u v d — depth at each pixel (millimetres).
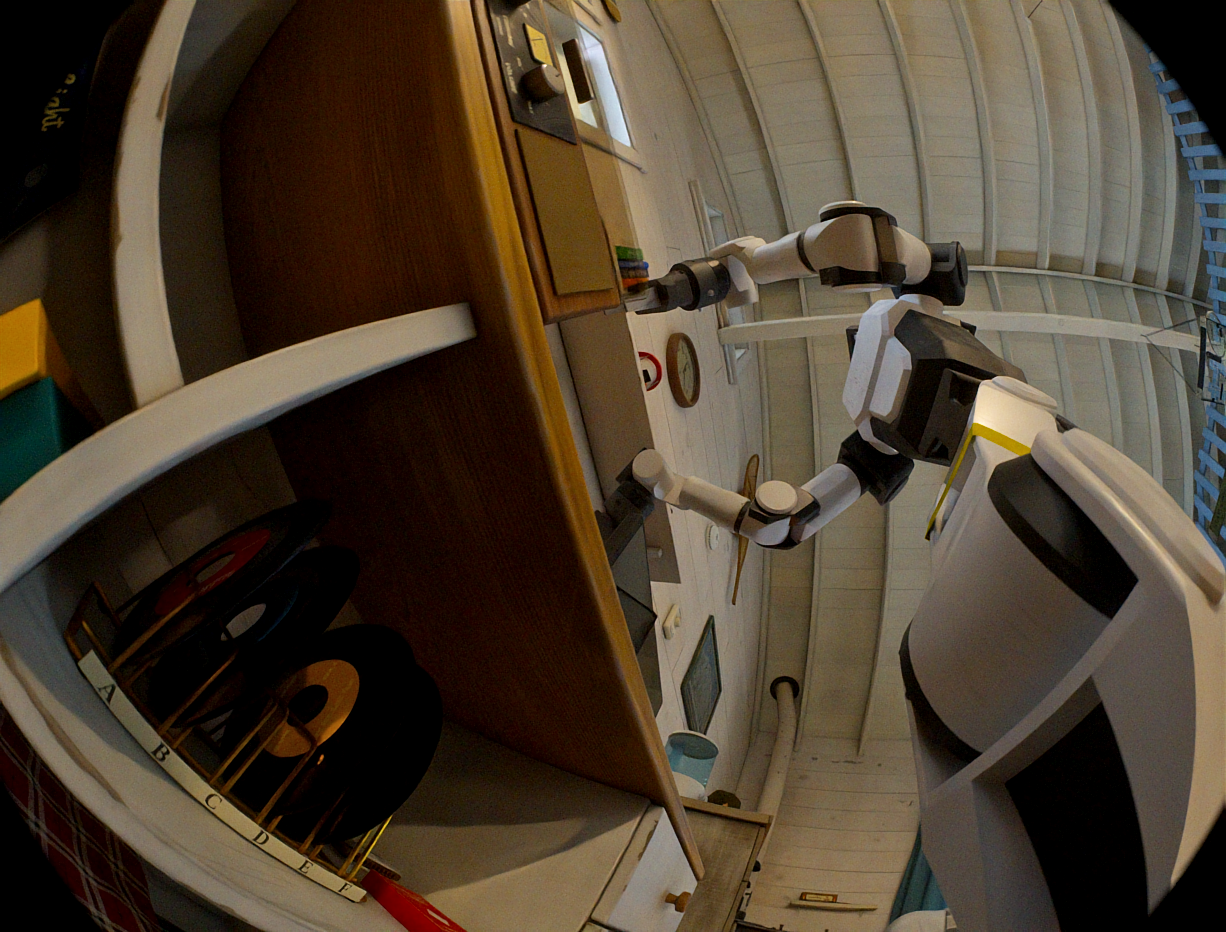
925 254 496
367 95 141
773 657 3617
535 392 192
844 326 1916
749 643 3053
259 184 209
